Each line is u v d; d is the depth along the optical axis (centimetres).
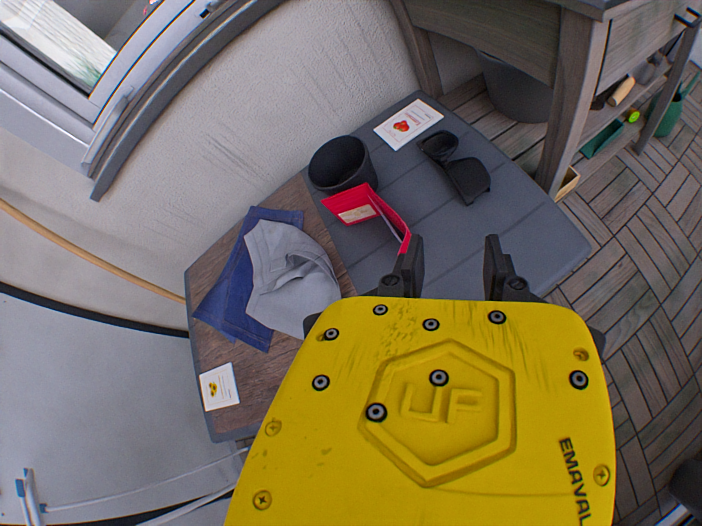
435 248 34.4
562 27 14.2
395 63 53.5
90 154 39.0
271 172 66.9
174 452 68.9
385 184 42.0
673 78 25.8
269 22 37.0
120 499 38.7
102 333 73.0
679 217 43.4
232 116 50.0
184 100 42.2
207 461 77.6
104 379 63.5
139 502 43.1
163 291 66.3
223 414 40.3
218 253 56.7
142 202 55.0
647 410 33.9
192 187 59.4
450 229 34.3
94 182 43.6
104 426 52.5
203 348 48.6
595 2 8.4
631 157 59.1
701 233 36.1
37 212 37.8
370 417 5.4
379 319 8.4
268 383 38.5
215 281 53.8
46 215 40.1
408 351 7.0
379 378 6.5
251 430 36.7
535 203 29.5
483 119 49.3
